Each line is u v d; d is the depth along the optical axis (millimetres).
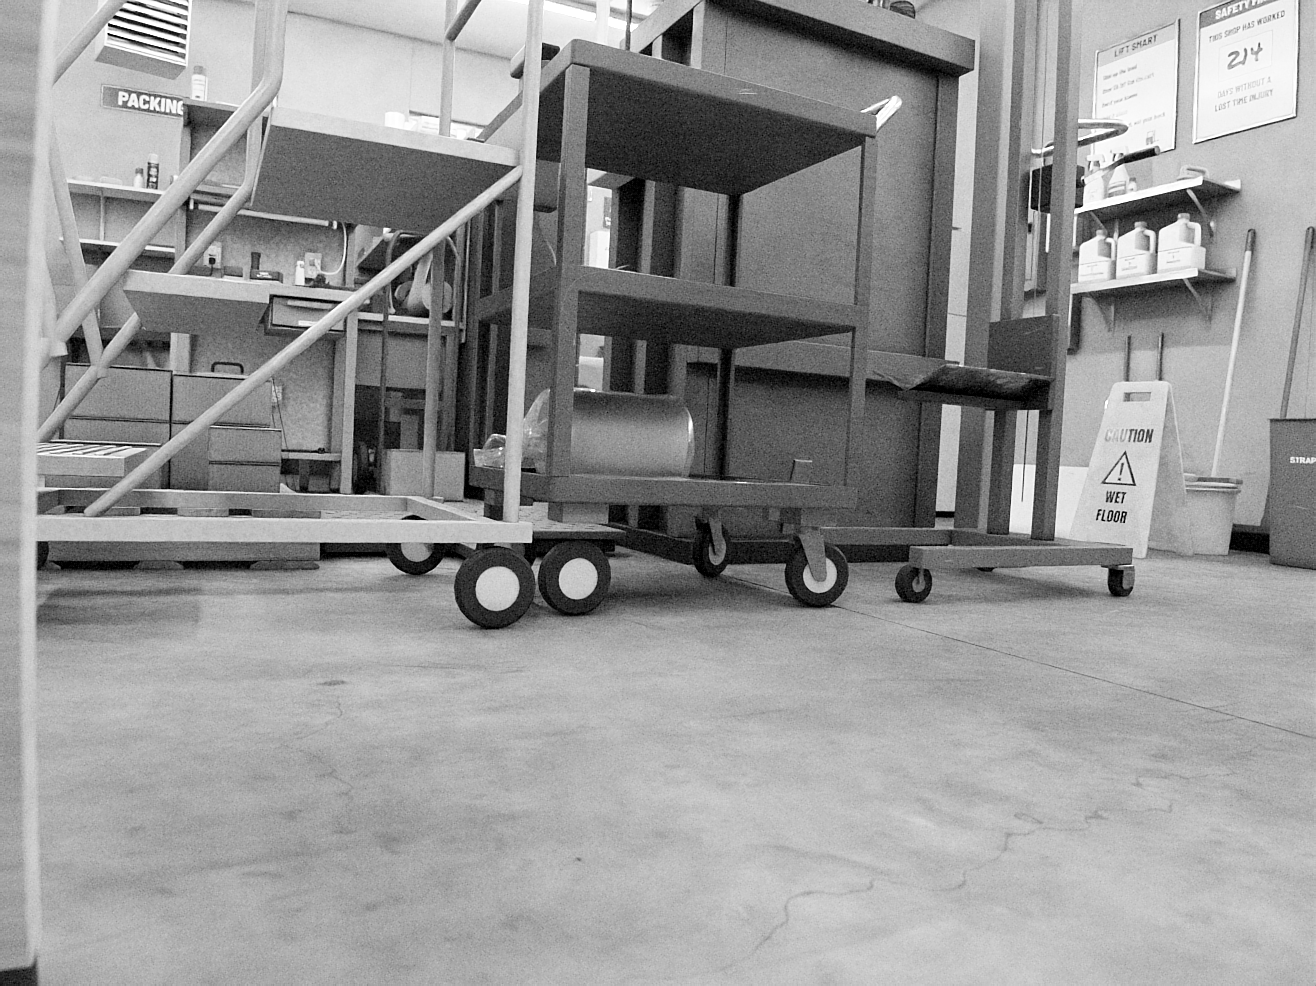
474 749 836
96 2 5427
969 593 2030
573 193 1427
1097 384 4367
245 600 1503
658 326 1798
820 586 1733
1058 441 2150
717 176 1965
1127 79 4216
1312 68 3460
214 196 3951
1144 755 904
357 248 6231
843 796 764
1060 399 2144
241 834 626
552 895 569
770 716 993
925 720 1004
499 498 1826
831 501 1683
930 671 1244
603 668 1174
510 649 1254
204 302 1244
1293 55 3515
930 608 1792
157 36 5084
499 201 2073
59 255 5451
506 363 2096
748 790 769
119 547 1740
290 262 4322
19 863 411
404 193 1548
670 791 758
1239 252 3740
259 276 3873
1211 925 557
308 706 937
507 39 6262
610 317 1707
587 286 1448
